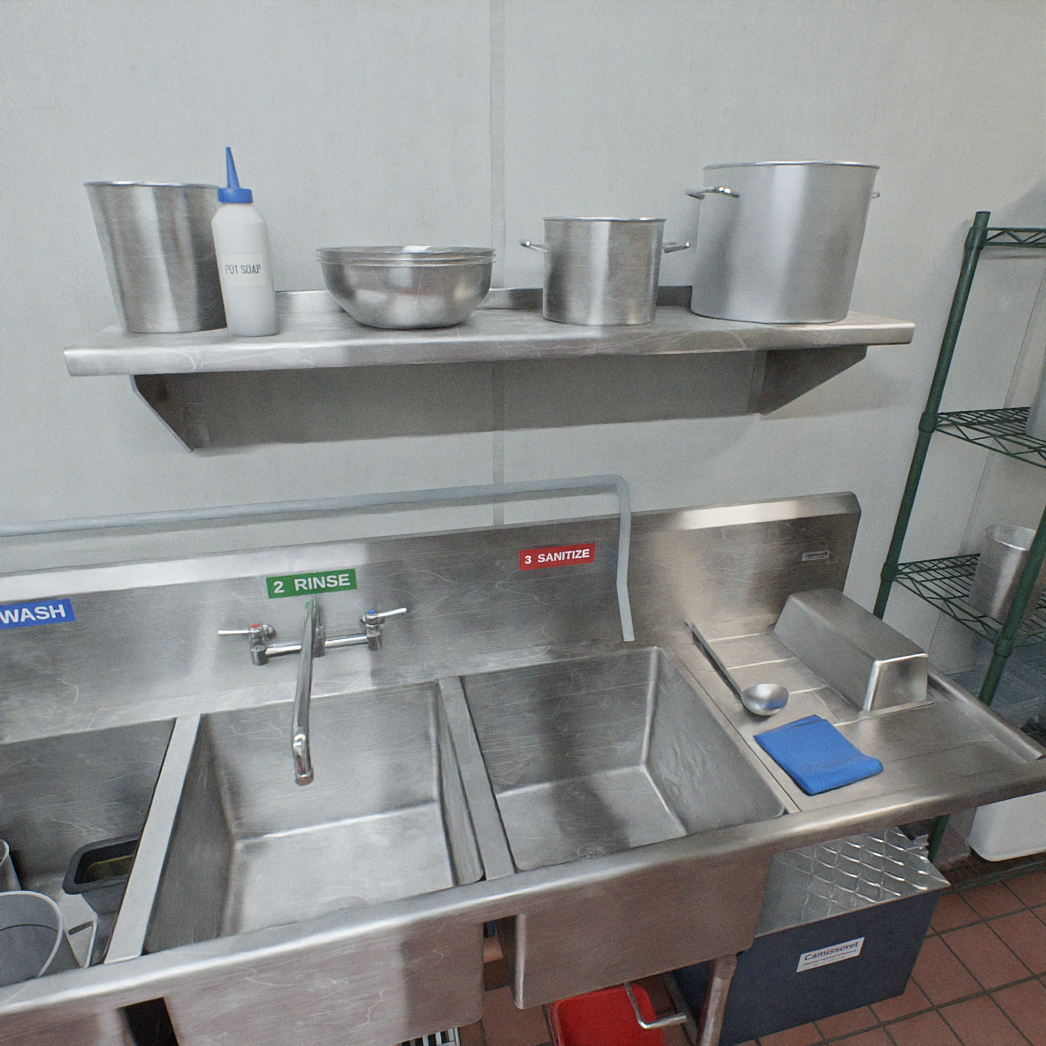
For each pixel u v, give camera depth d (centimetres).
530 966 105.3
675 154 118.6
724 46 113.6
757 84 117.3
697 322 107.3
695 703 132.3
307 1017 97.1
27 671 120.6
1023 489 171.8
